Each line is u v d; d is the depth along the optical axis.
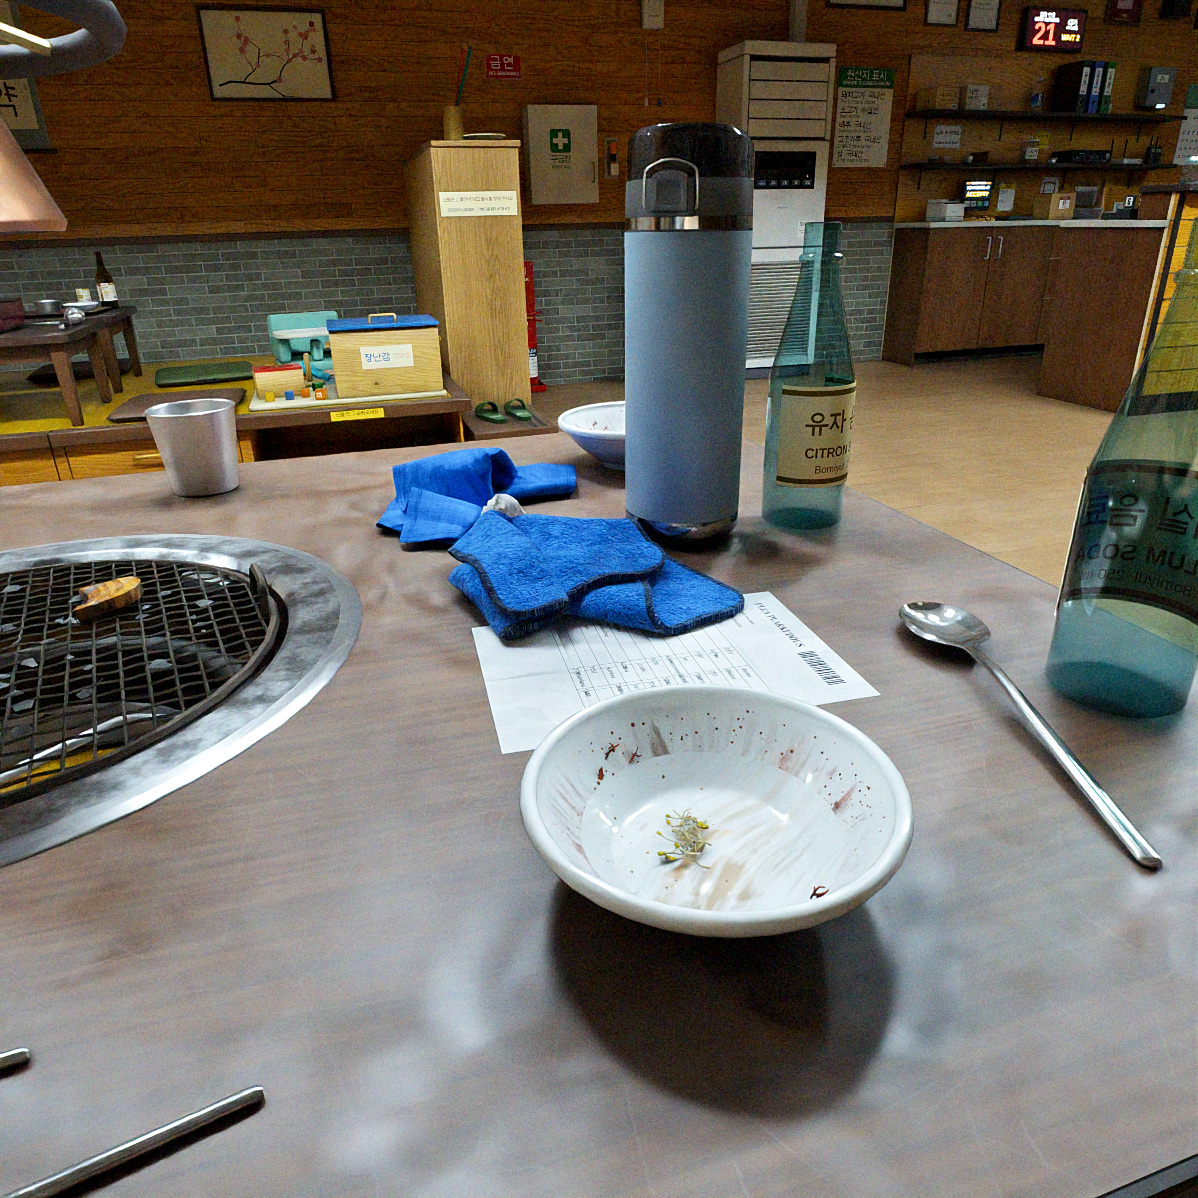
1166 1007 0.233
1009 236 5.485
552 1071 0.221
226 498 0.712
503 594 0.459
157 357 4.632
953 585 0.506
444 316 3.821
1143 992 0.238
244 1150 0.203
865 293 5.753
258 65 4.257
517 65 4.607
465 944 0.261
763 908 0.259
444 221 3.637
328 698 0.402
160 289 4.513
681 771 0.316
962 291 5.537
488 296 3.810
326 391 3.315
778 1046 0.226
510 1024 0.234
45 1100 0.216
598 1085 0.217
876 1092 0.213
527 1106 0.212
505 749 0.358
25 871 0.295
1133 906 0.268
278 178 4.481
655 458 0.549
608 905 0.226
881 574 0.524
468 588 0.480
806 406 0.564
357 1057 0.226
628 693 0.321
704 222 0.487
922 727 0.366
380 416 3.288
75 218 4.280
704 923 0.217
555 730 0.299
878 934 0.261
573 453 0.822
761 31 4.916
